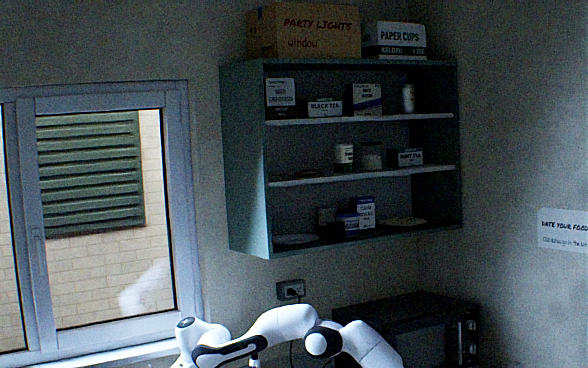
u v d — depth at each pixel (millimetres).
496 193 2946
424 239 3322
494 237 2983
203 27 2649
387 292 3290
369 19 3101
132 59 2496
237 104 2611
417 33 2933
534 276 2841
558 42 2609
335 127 3031
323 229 2941
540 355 2862
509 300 2959
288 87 2678
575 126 2601
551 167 2711
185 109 2696
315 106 2736
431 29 3118
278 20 2528
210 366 2361
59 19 2318
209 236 2746
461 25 2977
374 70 3124
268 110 2627
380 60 2773
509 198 2894
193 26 2624
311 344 2279
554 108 2665
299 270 3002
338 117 2697
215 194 2746
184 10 2595
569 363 2751
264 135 2505
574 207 2651
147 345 2646
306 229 2990
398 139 3235
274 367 2945
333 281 3109
